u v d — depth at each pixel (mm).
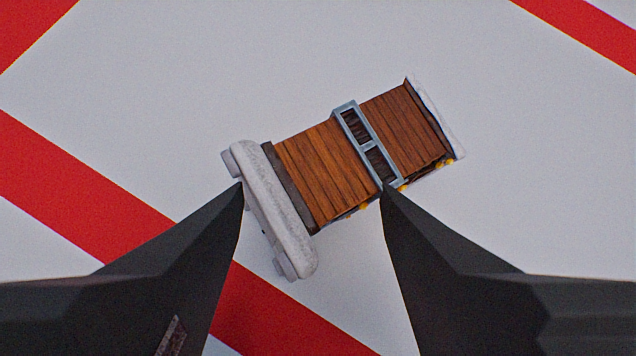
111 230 184
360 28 231
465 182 212
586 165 224
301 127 210
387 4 238
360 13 234
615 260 210
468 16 242
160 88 206
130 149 196
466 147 218
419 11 239
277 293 185
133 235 185
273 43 221
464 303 71
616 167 226
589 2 257
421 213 101
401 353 185
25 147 190
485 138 221
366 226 199
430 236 88
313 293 188
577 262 207
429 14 239
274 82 215
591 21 252
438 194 209
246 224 193
